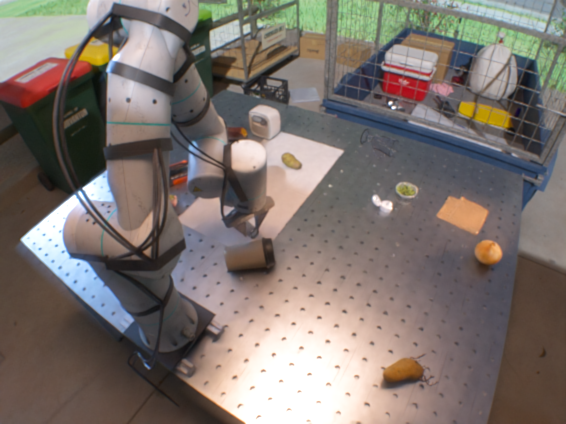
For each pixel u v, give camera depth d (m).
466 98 2.557
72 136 2.205
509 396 1.457
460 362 0.781
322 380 0.772
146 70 0.459
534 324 1.721
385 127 1.801
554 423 1.329
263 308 0.915
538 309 1.785
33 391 1.499
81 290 0.956
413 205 1.184
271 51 4.086
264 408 0.728
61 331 1.766
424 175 1.296
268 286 0.964
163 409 1.490
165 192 0.477
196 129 0.734
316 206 1.188
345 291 0.946
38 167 2.706
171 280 0.722
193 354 0.823
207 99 0.710
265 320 0.889
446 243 1.054
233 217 0.943
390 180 1.278
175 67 0.595
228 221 0.946
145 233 0.510
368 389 0.752
